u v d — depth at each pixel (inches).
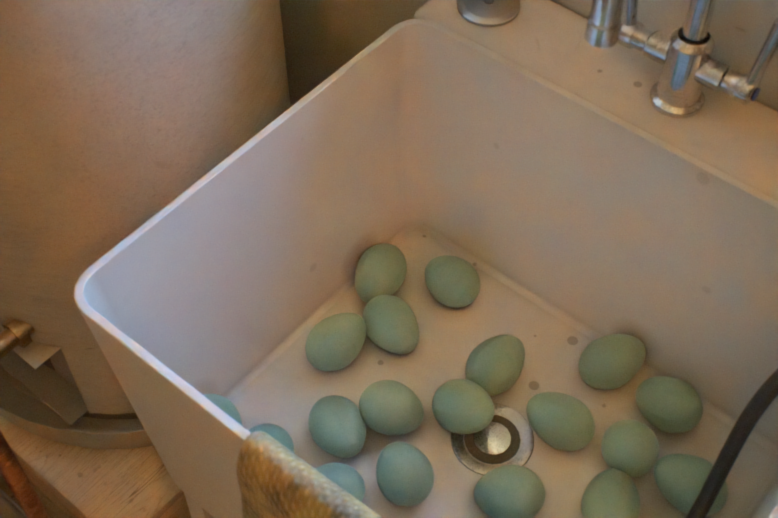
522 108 44.89
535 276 50.94
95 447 58.92
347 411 45.63
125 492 57.44
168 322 42.53
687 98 41.50
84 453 58.89
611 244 46.16
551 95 43.36
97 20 39.02
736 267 42.19
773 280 41.33
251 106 48.35
